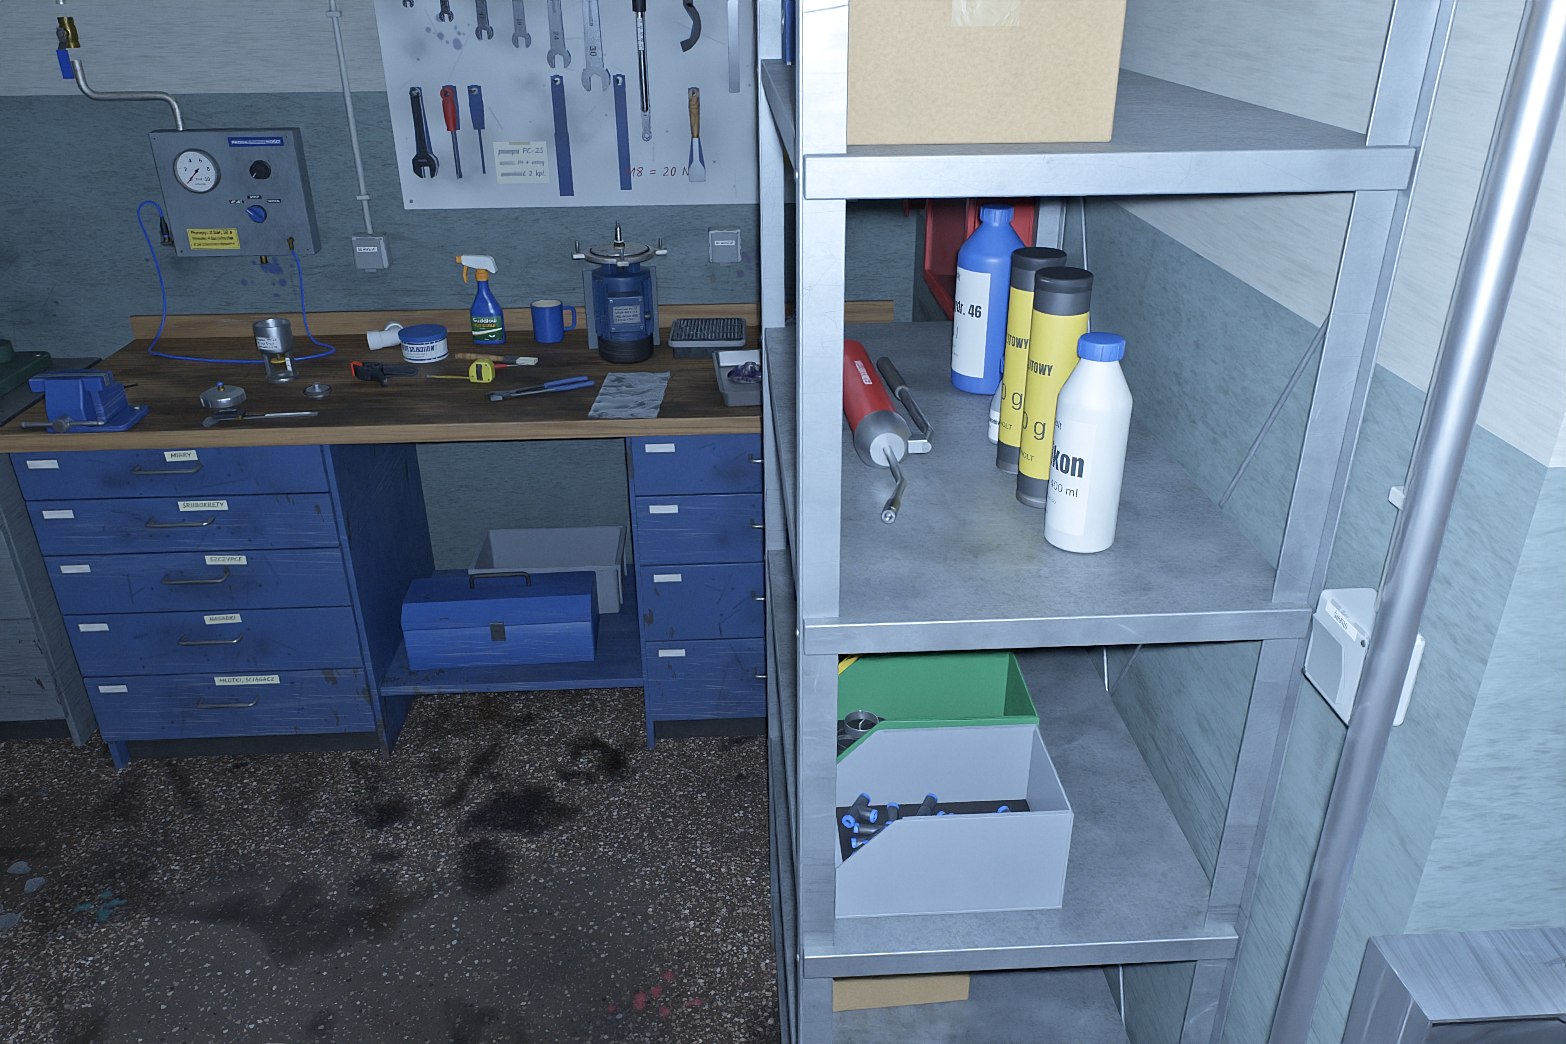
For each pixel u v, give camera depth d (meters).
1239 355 1.132
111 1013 2.182
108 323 3.012
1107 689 1.558
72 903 2.438
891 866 1.154
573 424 2.465
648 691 2.804
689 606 2.705
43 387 2.350
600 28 2.755
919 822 1.131
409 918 2.394
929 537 1.116
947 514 1.162
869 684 1.430
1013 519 1.150
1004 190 0.820
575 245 2.989
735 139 2.883
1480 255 0.605
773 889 2.248
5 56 2.724
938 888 1.170
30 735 2.950
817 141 0.811
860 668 1.419
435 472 3.244
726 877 2.495
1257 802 1.098
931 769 1.288
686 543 2.632
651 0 2.734
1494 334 0.618
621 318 2.692
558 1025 2.151
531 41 2.759
